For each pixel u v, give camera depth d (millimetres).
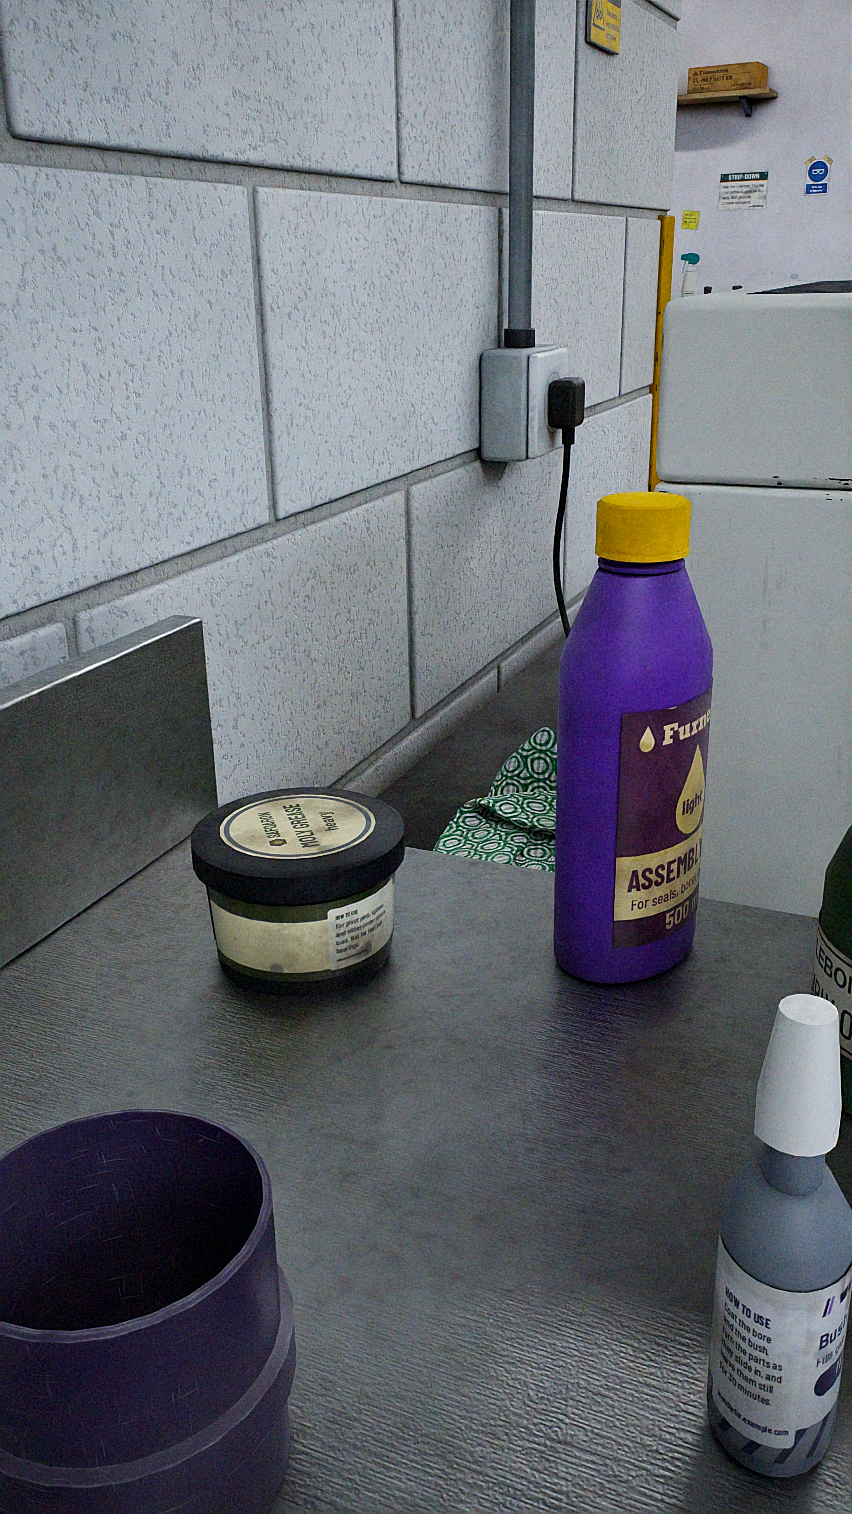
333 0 766
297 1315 352
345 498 873
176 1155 320
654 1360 336
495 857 780
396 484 946
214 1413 273
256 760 799
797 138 5573
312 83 756
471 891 587
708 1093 442
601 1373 332
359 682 922
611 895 490
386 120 847
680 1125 426
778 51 5491
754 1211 286
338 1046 472
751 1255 284
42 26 549
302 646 835
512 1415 321
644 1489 302
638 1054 464
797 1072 273
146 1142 320
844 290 623
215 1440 271
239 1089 449
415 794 900
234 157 692
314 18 749
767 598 617
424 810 873
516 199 1027
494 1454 311
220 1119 433
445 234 958
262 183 728
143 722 599
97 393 613
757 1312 286
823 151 5550
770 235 5745
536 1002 498
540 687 1122
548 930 551
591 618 466
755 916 560
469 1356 338
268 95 715
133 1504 265
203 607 721
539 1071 455
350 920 497
